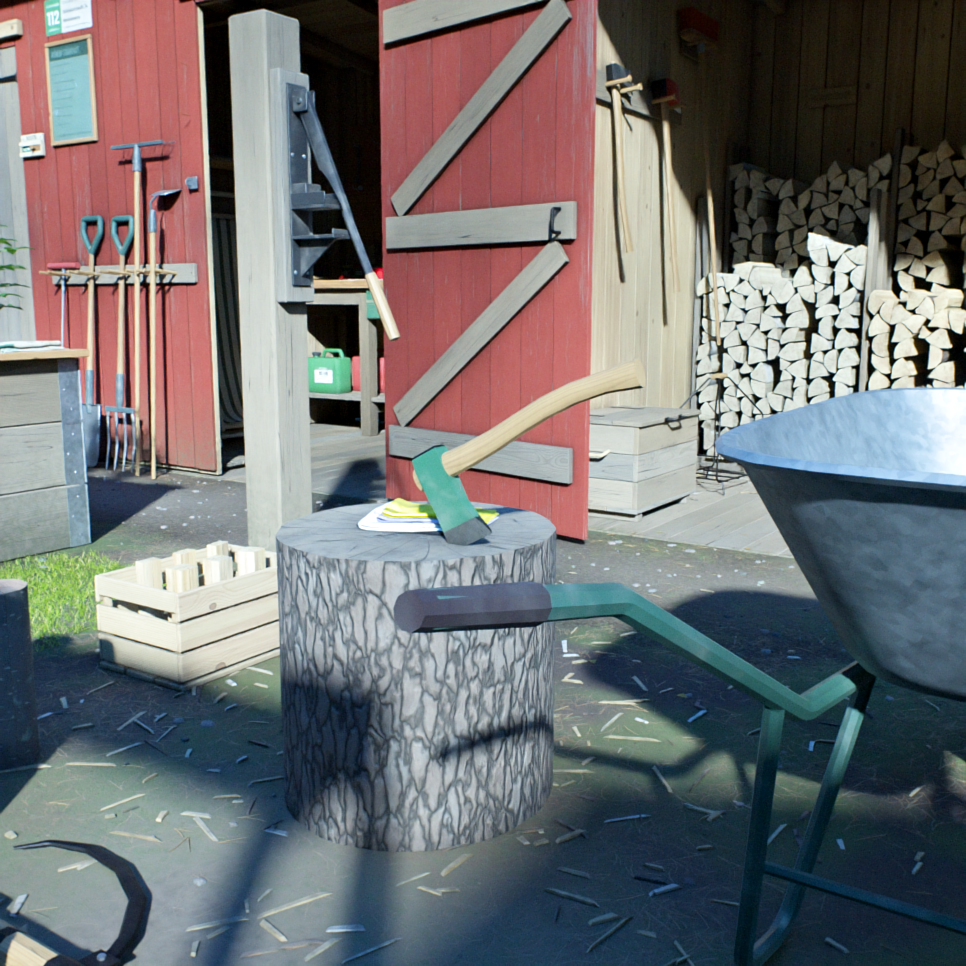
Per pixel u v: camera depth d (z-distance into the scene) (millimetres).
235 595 2170
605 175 3979
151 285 4458
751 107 5114
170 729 1896
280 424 2564
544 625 1561
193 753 1802
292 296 2510
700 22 4399
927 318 4222
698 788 1677
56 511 3235
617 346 4199
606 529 3574
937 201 4417
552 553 1580
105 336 4885
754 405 4396
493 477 3565
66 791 1662
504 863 1453
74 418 3257
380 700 1442
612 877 1417
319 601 1452
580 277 3187
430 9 3484
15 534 3128
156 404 4751
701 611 2633
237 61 2458
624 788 1677
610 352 4154
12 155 5086
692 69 4532
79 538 3310
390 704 1441
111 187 4712
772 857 1467
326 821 1507
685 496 4022
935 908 1346
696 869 1437
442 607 651
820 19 4880
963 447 1602
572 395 1355
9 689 1712
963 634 991
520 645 1509
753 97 5102
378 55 6184
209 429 4578
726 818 1579
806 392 4547
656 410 3986
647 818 1580
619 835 1529
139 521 3698
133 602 2124
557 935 1287
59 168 4898
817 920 1319
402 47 3637
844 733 1254
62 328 4951
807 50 4931
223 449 5479
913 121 4721
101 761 1770
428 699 1442
